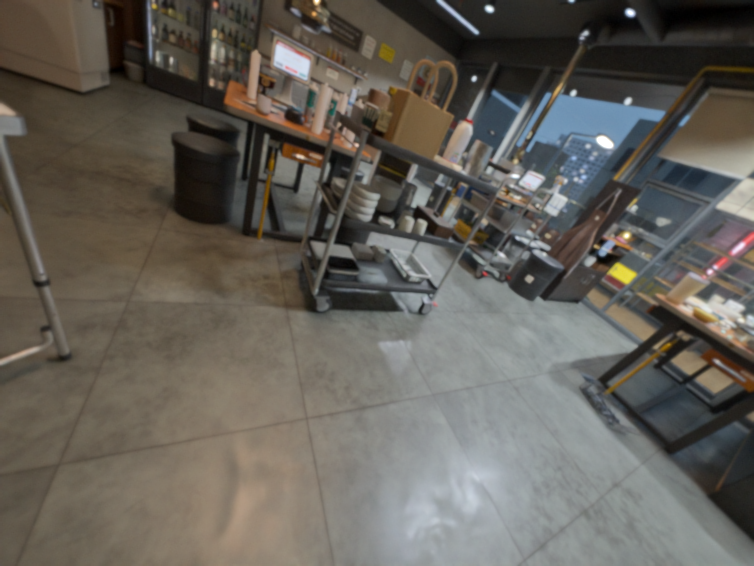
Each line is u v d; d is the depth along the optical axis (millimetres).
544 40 4075
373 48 5017
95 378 817
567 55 3774
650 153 3047
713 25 2285
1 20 2201
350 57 4981
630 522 1138
